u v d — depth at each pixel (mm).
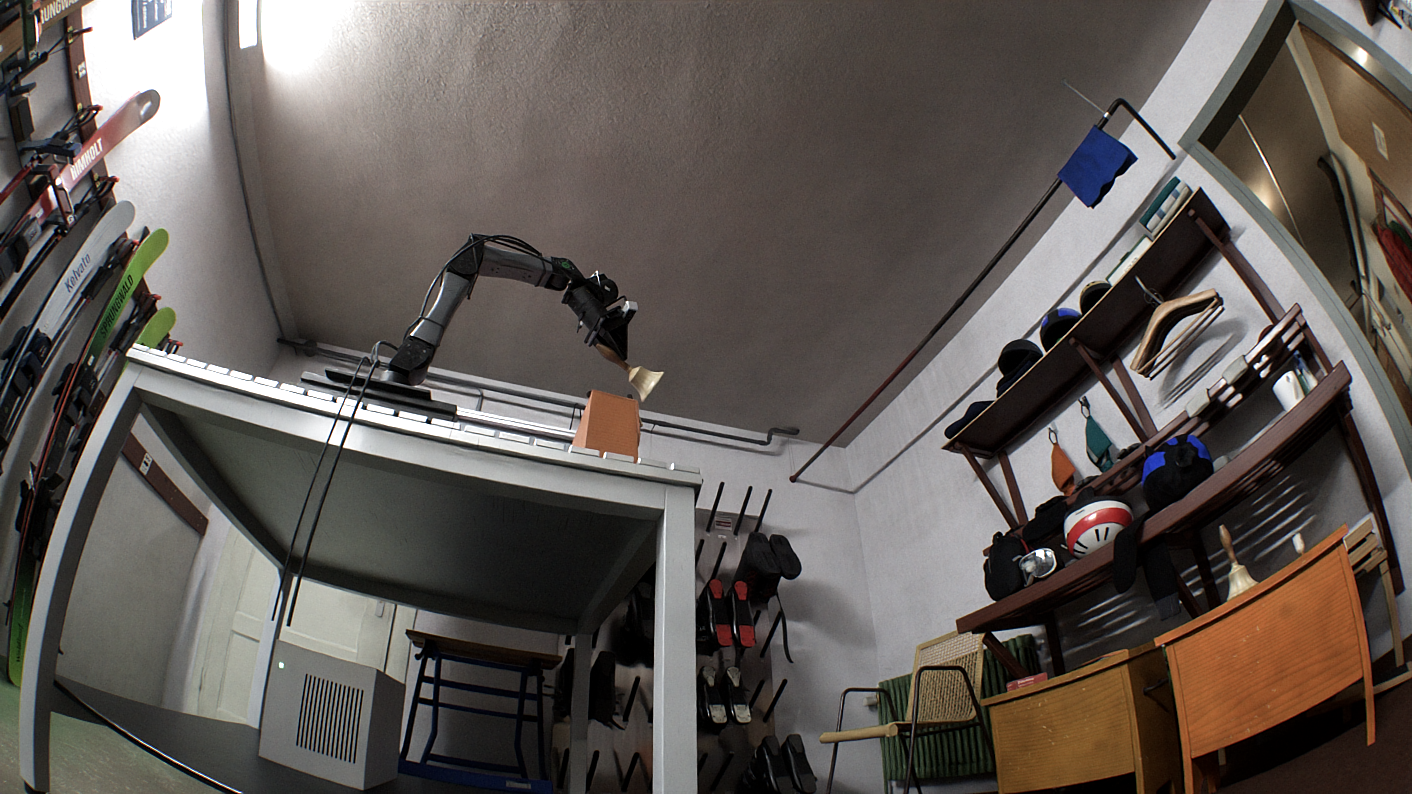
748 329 2722
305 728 703
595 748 1965
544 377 3011
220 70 1248
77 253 735
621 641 2221
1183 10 1095
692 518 798
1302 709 320
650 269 2406
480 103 1717
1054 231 2096
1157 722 716
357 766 705
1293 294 897
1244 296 1111
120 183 923
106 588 1011
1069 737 860
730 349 2841
